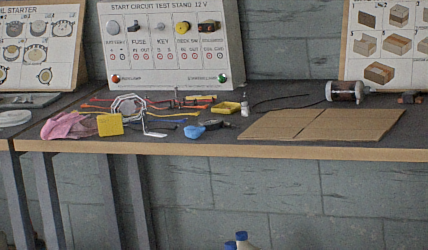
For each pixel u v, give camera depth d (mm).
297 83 3653
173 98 3658
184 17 3663
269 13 3679
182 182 4010
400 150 2923
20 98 3876
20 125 3563
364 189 3726
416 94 3289
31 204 4321
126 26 3762
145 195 4030
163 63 3746
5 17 4053
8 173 3528
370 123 3123
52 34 3954
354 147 2976
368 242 3777
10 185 3539
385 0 3461
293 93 3543
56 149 3376
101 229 4219
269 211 3899
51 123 3344
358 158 2979
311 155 3033
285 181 3838
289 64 3704
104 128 3323
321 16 3608
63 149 3365
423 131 3024
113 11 3766
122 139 3284
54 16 3965
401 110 3206
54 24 3958
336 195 3775
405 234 3713
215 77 3681
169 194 4048
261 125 3228
